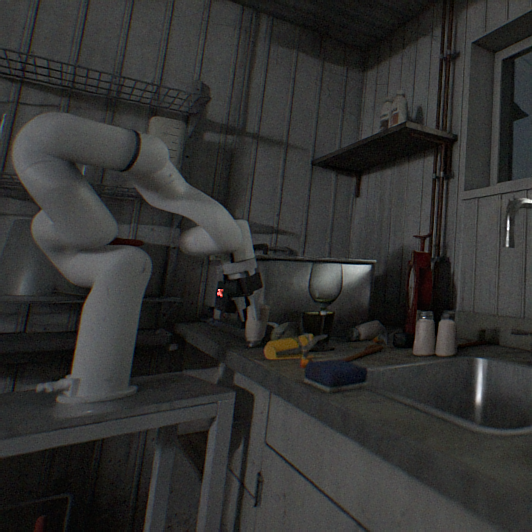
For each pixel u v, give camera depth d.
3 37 1.577
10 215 1.547
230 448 1.184
